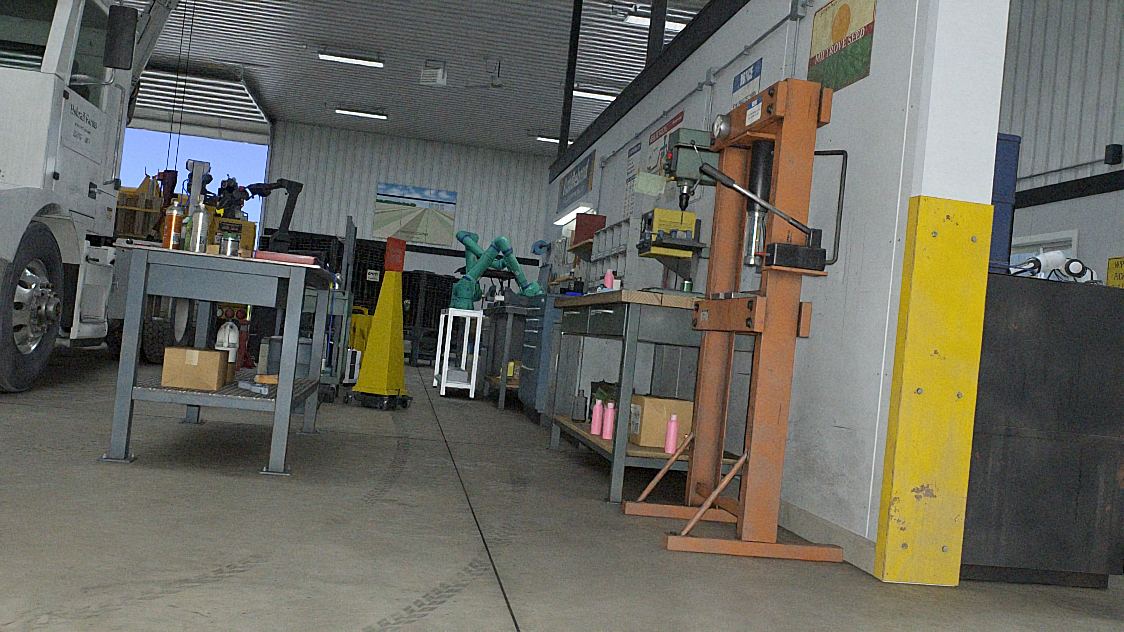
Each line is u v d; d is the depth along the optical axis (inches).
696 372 212.98
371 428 235.92
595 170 359.05
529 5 582.21
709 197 217.29
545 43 654.32
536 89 774.70
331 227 1014.46
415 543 117.70
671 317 165.15
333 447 195.10
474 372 368.02
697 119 233.41
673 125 254.66
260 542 110.00
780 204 131.92
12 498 118.82
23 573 88.69
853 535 133.71
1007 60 428.75
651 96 283.24
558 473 191.68
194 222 155.79
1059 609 118.04
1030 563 129.59
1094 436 131.02
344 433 220.21
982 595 121.46
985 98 126.35
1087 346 131.18
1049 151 393.66
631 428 180.27
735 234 158.54
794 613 103.36
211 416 225.89
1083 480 130.93
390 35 673.41
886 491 124.82
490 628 87.15
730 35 214.75
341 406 284.72
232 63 788.76
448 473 176.63
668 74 265.16
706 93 228.28
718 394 157.87
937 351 124.65
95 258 275.50
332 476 160.04
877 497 129.45
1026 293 129.81
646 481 193.38
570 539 129.63
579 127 898.36
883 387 131.04
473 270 383.49
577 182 395.30
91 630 75.77
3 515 109.74
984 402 128.72
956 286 125.15
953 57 125.69
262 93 897.23
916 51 131.90
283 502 134.19
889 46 139.82
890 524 123.45
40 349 242.06
